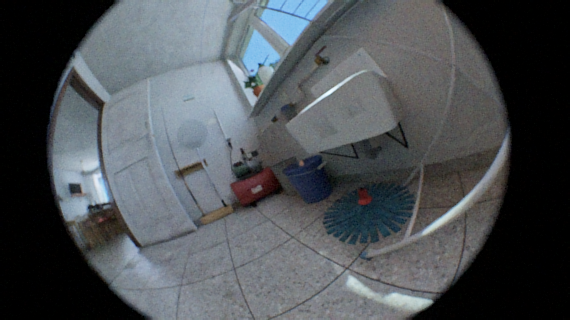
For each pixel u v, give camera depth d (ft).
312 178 2.222
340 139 1.119
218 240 1.961
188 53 3.519
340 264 0.734
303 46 1.677
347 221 1.338
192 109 4.023
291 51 1.747
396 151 1.436
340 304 0.277
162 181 2.635
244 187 3.381
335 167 2.639
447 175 0.725
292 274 0.808
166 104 3.578
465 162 0.465
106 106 1.836
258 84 3.761
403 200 1.058
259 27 2.676
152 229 2.062
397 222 0.827
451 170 0.680
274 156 4.889
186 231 2.525
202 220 3.036
